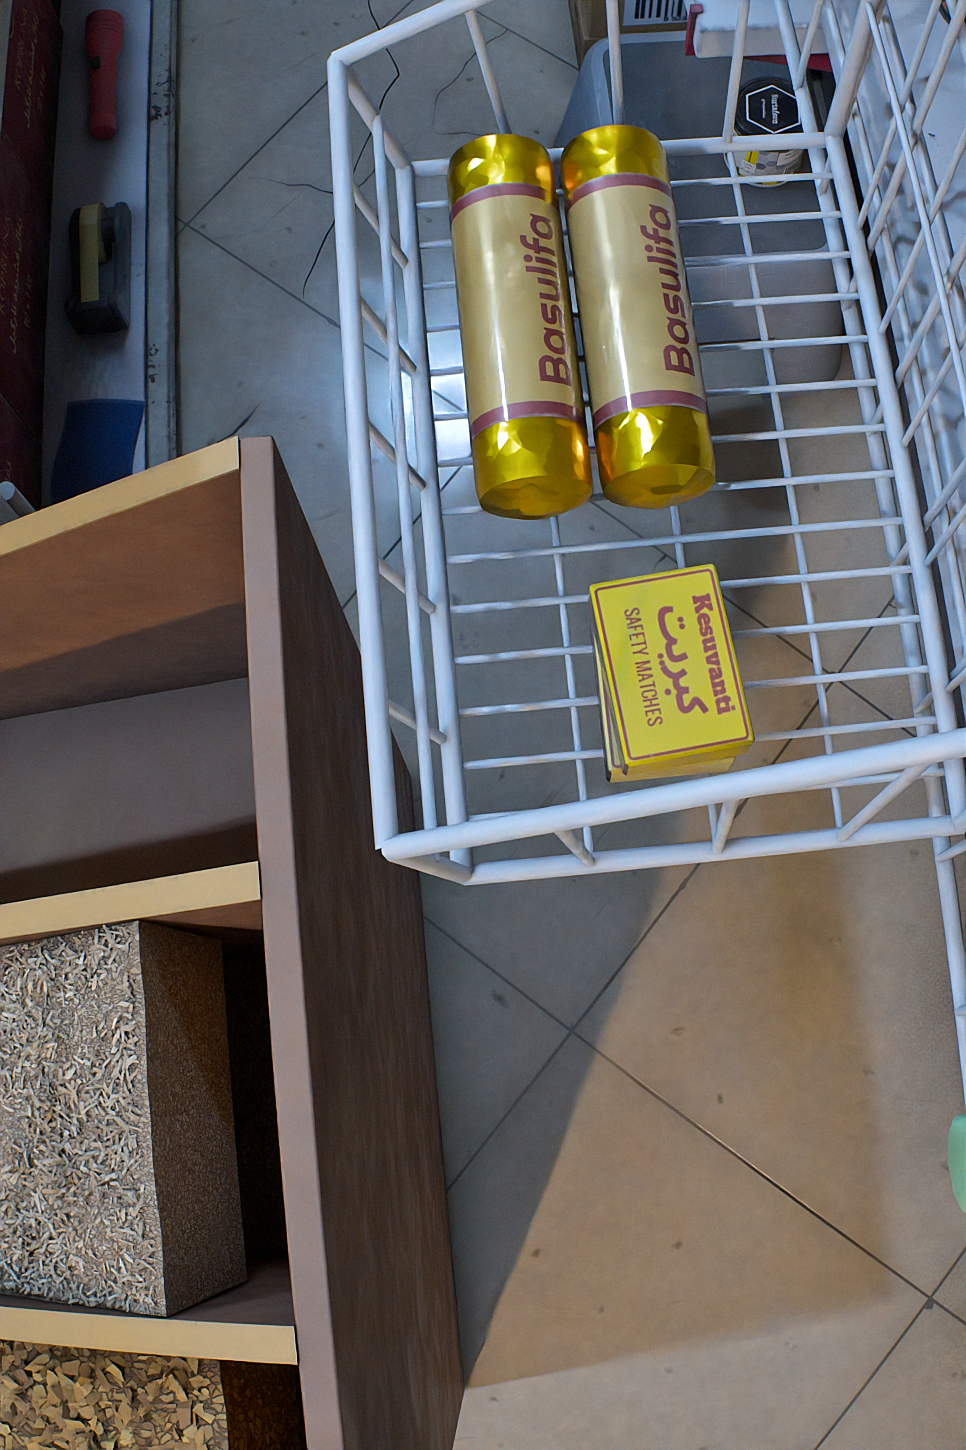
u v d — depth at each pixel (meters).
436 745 1.453
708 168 1.350
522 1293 1.329
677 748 0.393
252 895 0.611
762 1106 1.364
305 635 0.716
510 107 1.624
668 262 0.426
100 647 0.893
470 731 1.455
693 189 1.345
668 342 0.418
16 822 1.015
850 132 0.511
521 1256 1.337
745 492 1.507
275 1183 0.841
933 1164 1.346
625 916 1.410
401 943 1.125
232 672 0.975
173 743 0.994
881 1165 1.348
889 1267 1.325
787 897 1.410
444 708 0.426
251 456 0.656
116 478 1.449
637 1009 1.389
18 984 0.662
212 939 0.725
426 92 1.632
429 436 0.446
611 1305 1.325
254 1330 0.576
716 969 1.396
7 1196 0.676
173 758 0.991
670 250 0.429
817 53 0.802
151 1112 0.625
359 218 1.593
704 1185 1.349
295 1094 0.591
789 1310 1.318
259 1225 0.839
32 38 1.460
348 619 1.485
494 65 1.639
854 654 1.464
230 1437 0.635
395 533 1.505
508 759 0.426
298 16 1.664
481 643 1.476
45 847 1.005
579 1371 1.311
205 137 1.626
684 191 1.344
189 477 0.667
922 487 1.448
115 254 1.469
